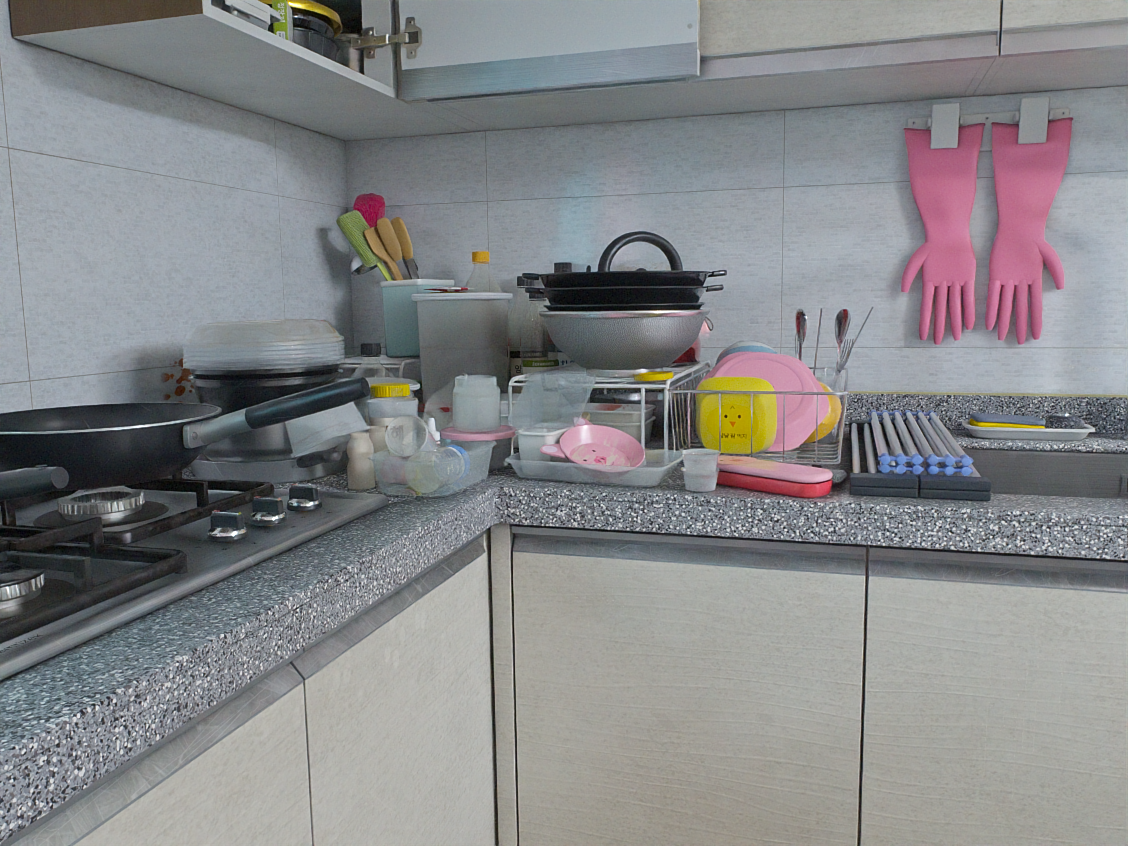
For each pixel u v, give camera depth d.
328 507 1.095
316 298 1.887
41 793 0.541
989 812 1.130
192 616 0.739
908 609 1.125
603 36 1.445
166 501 1.142
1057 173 1.585
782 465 1.198
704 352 1.817
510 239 1.901
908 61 1.363
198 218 1.539
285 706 0.814
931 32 1.350
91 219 1.321
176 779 0.681
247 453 1.265
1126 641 1.060
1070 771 1.096
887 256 1.697
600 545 1.240
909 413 1.579
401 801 1.037
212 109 1.565
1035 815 1.114
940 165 1.630
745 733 1.205
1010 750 1.113
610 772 1.268
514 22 1.482
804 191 1.724
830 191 1.711
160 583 0.805
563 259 1.874
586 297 1.383
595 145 1.824
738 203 1.761
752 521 1.145
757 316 1.779
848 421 1.749
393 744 1.015
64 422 1.152
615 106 1.664
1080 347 1.626
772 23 1.411
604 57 1.448
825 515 1.119
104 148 1.341
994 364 1.670
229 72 1.381
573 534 1.236
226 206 1.607
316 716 0.863
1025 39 1.330
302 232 1.833
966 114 1.624
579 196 1.847
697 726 1.223
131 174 1.393
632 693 1.243
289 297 1.796
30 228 1.223
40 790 0.540
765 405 1.287
